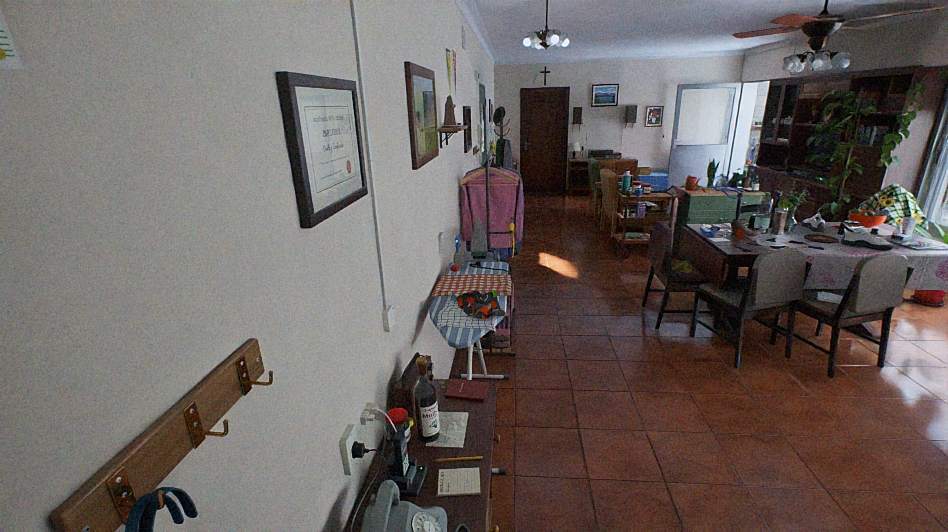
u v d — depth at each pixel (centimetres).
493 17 442.7
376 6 147.9
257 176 80.2
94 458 49.3
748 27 559.0
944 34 415.8
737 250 330.1
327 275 109.9
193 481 64.4
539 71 875.0
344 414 120.8
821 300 311.2
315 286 103.3
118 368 52.3
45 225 44.1
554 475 232.4
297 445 94.9
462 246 381.9
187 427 61.0
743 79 840.5
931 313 388.9
